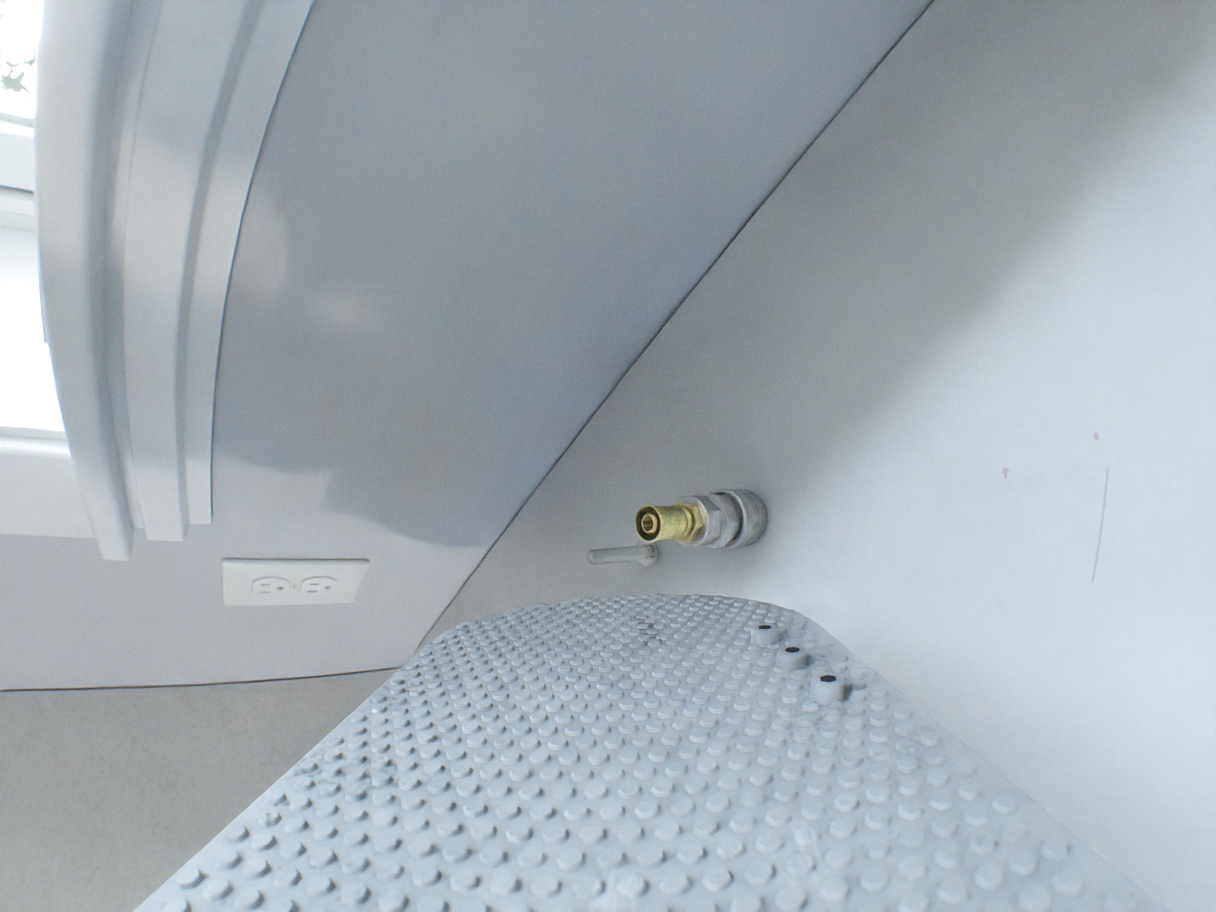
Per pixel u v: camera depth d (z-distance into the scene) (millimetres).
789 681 81
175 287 129
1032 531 143
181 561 251
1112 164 117
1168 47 92
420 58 129
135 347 134
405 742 64
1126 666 109
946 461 171
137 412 152
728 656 95
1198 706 87
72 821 220
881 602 185
